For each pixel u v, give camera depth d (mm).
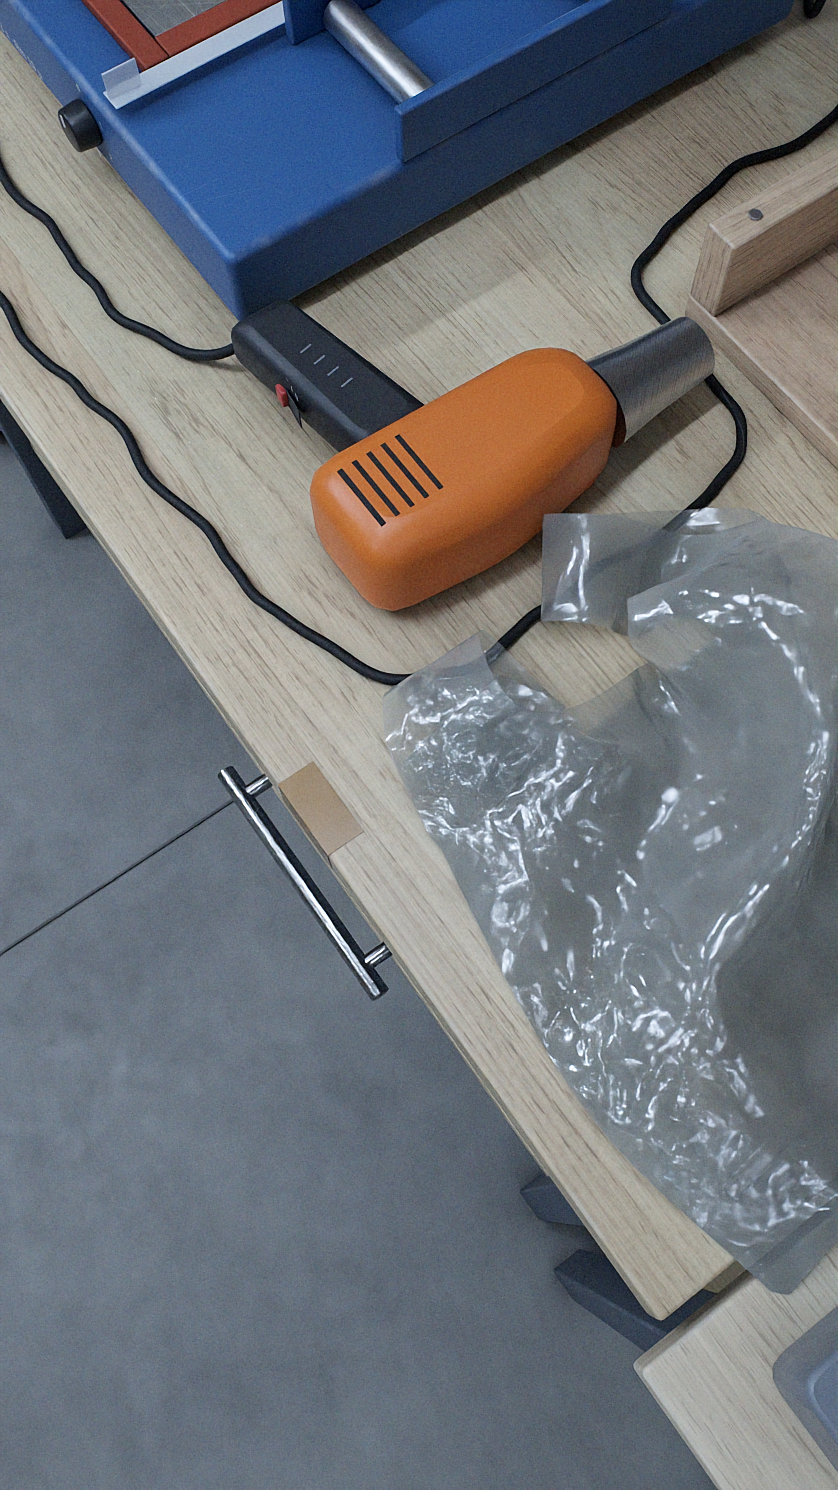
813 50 826
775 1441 534
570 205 781
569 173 791
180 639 677
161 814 1587
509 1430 1331
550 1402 1340
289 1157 1435
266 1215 1413
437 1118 1448
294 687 666
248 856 1566
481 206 782
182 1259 1398
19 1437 1337
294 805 642
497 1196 1416
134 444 716
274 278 715
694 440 717
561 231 774
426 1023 1487
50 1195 1425
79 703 1645
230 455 719
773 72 819
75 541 1733
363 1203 1416
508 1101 587
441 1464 1321
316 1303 1379
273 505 707
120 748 1621
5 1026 1495
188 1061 1476
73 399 735
